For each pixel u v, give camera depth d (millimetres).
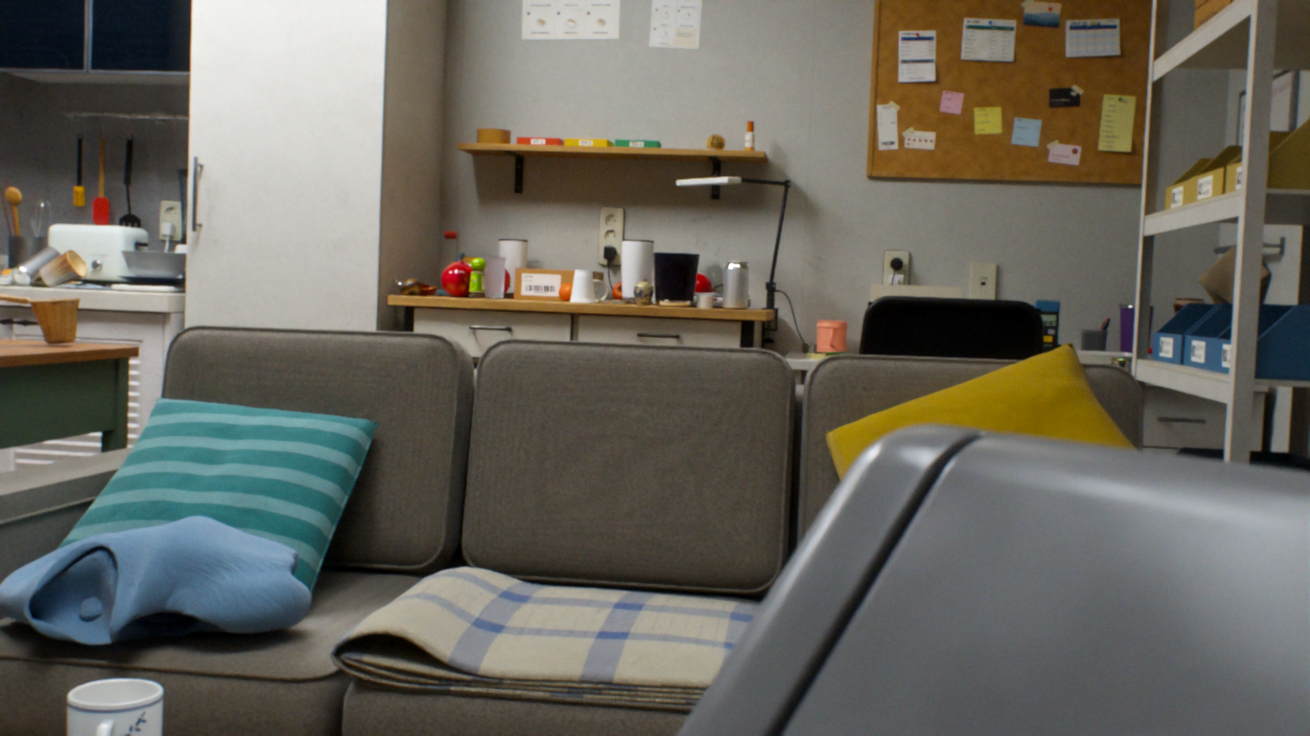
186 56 3896
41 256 3843
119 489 1968
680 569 2041
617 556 2053
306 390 2149
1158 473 314
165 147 4274
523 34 4109
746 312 3458
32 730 1653
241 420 2072
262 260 3676
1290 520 282
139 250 4109
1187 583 286
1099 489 318
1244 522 288
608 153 3937
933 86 3946
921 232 3979
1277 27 2564
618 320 3525
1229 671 266
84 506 2022
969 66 3930
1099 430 1850
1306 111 3185
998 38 3916
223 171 3680
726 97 4038
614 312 3503
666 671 1587
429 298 3567
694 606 1875
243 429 2050
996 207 3948
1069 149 3903
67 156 4319
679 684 1561
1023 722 286
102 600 1680
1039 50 3902
